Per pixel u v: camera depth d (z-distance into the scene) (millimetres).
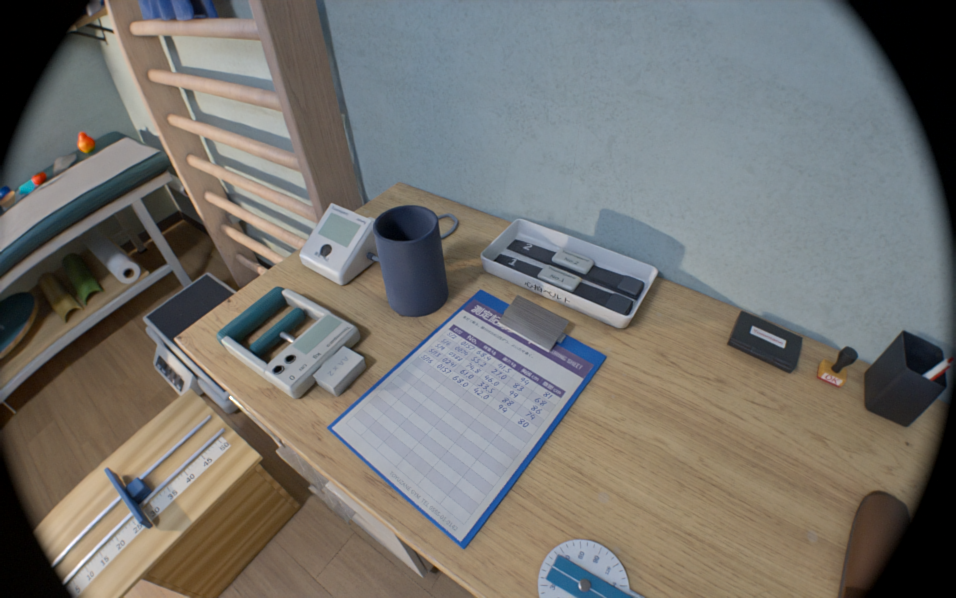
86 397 1408
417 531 439
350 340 600
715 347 590
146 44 1103
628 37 502
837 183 458
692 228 614
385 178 964
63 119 1512
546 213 758
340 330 598
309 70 774
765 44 418
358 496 467
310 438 517
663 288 676
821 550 395
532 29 565
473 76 668
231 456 925
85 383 1452
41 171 1391
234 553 973
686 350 589
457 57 662
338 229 714
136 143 1536
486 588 399
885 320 510
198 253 1968
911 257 444
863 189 442
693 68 481
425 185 900
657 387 550
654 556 411
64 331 1409
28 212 1247
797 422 502
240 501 924
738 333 582
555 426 515
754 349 562
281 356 569
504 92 655
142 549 777
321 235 721
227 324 616
